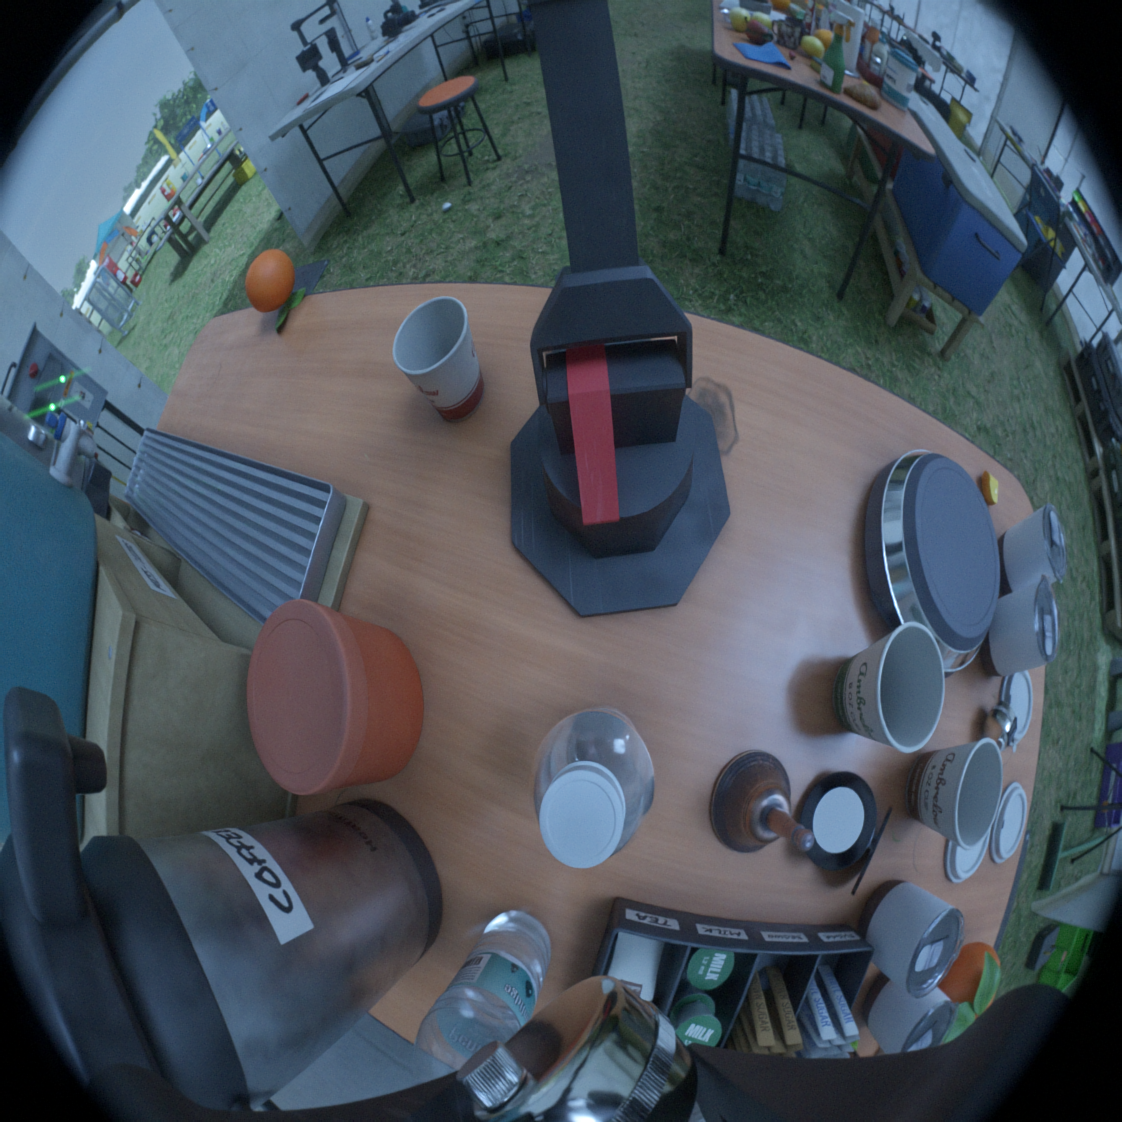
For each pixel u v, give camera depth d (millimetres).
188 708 217
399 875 264
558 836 127
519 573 370
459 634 366
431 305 360
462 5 1269
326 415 469
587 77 138
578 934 283
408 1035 270
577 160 166
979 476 291
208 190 4023
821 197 1347
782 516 337
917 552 243
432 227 1648
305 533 407
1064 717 539
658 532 311
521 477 381
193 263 2769
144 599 209
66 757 52
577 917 287
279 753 247
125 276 3764
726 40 656
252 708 259
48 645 110
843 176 1359
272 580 374
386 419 444
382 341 481
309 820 244
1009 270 506
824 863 228
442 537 393
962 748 188
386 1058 287
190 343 2093
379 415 448
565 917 289
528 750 331
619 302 208
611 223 186
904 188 839
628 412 254
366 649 292
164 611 223
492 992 183
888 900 203
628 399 242
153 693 183
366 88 1118
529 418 395
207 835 154
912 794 233
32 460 119
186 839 137
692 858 284
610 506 274
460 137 1918
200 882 115
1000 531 269
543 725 334
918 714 212
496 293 462
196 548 452
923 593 237
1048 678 629
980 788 176
